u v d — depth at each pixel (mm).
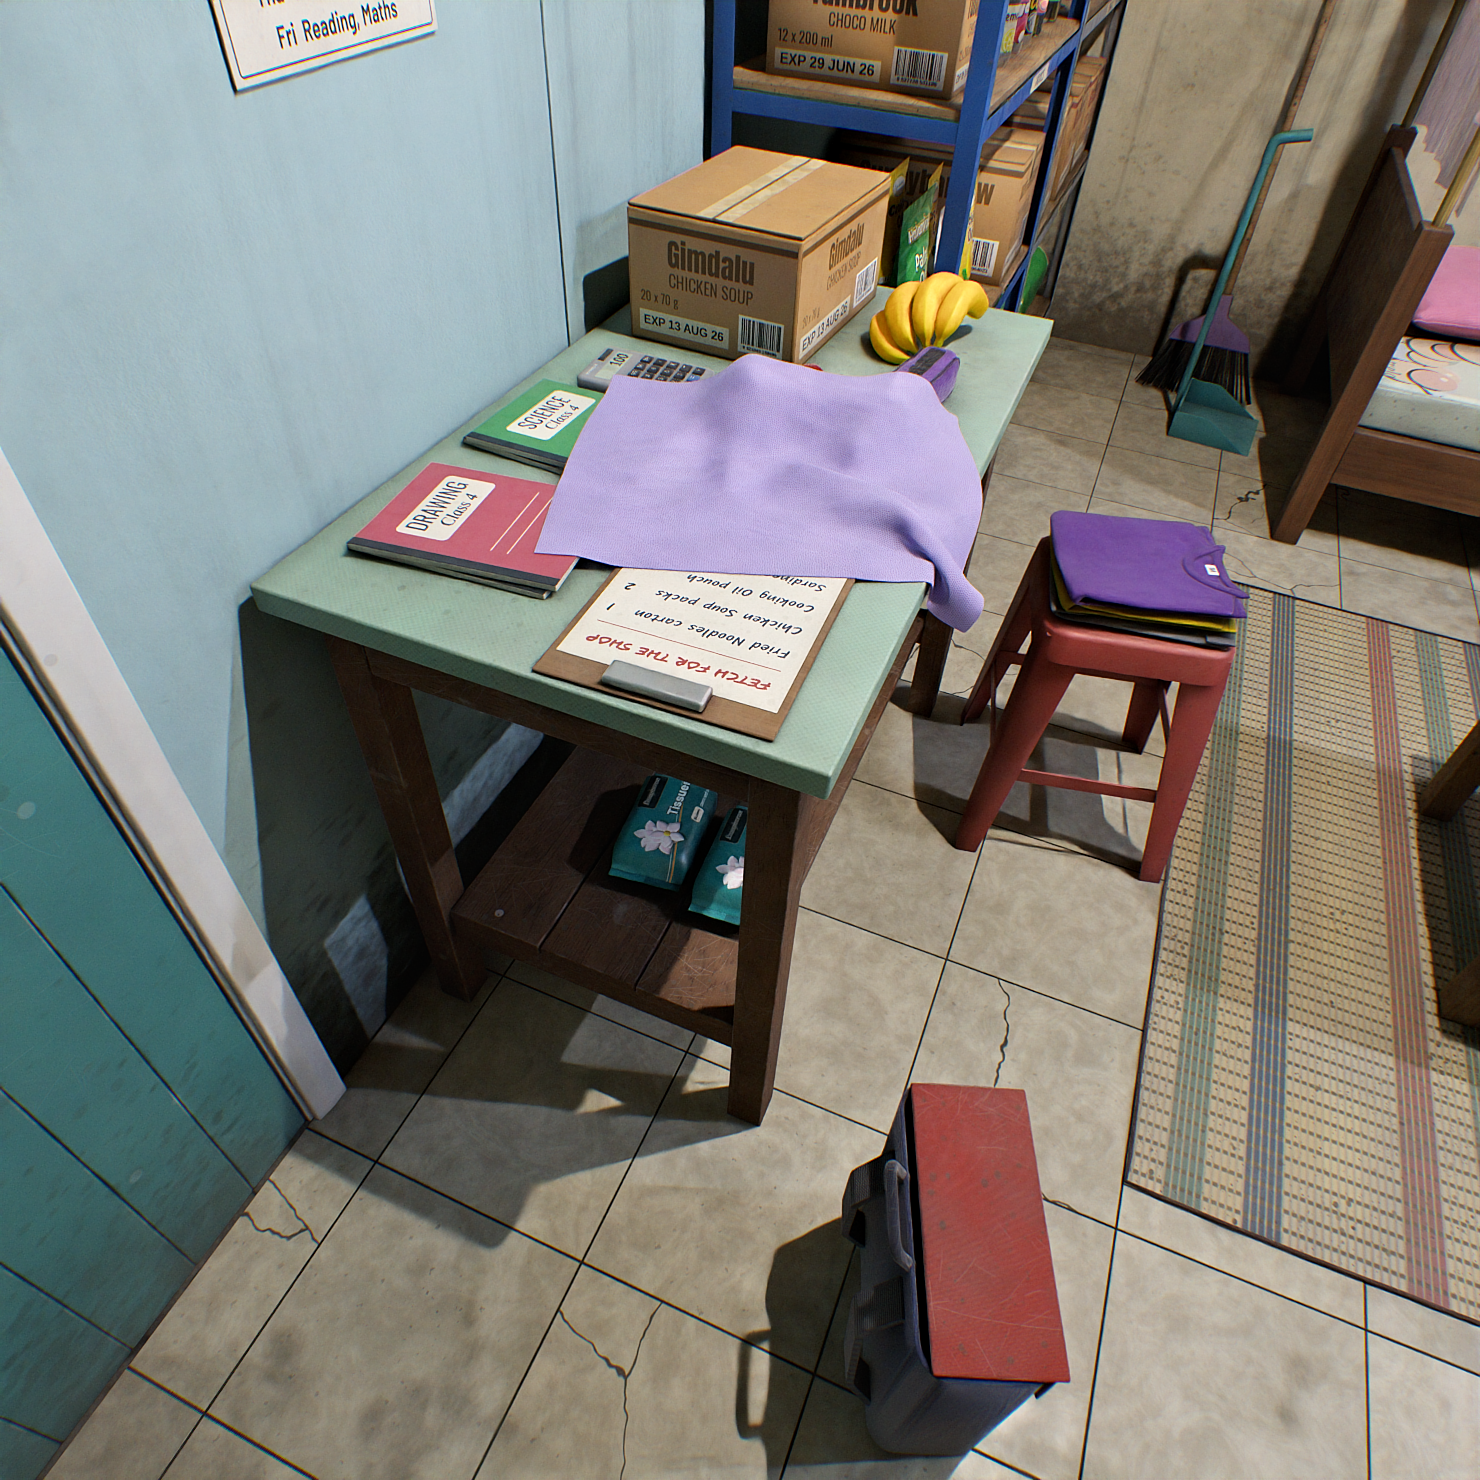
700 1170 1263
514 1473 1029
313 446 931
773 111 1404
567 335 1294
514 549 919
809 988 1459
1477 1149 1322
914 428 1091
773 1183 1255
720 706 795
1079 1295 1177
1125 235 2939
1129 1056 1403
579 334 1314
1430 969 1526
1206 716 1410
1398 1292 1187
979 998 1459
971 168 1354
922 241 1574
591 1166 1260
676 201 1195
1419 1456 1072
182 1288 1137
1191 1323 1160
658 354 1265
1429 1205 1266
